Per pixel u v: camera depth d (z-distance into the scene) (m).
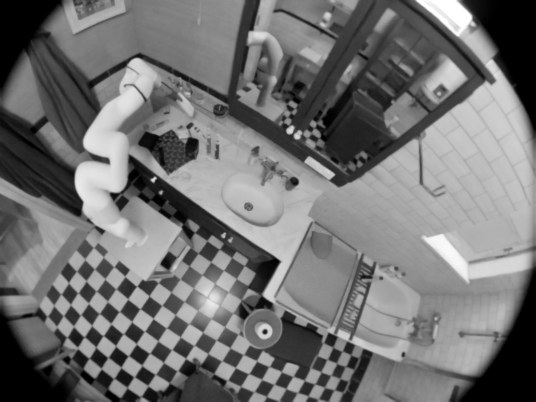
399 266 1.375
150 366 1.229
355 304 1.297
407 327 1.377
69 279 1.279
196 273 1.664
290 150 0.855
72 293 1.245
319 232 1.486
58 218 1.060
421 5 0.223
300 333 1.665
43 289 1.140
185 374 1.284
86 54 0.670
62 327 1.089
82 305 1.241
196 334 1.456
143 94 0.517
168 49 0.871
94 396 0.824
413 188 0.785
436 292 1.344
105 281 1.394
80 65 0.681
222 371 1.375
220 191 1.113
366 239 1.347
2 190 0.550
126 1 0.632
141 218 0.987
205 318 1.532
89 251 1.437
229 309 1.617
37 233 1.293
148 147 1.071
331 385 1.512
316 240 1.449
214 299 1.618
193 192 1.067
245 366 1.440
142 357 1.241
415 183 0.759
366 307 1.799
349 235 1.438
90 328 1.190
